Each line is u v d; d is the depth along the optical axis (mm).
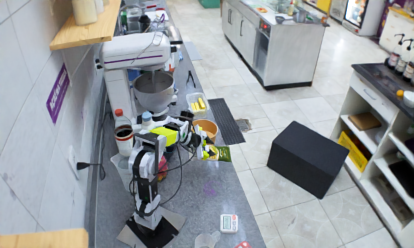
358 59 4366
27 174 539
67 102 920
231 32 4216
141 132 782
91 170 1062
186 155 1257
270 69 3147
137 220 887
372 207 2039
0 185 418
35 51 655
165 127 917
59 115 819
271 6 3416
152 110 1364
